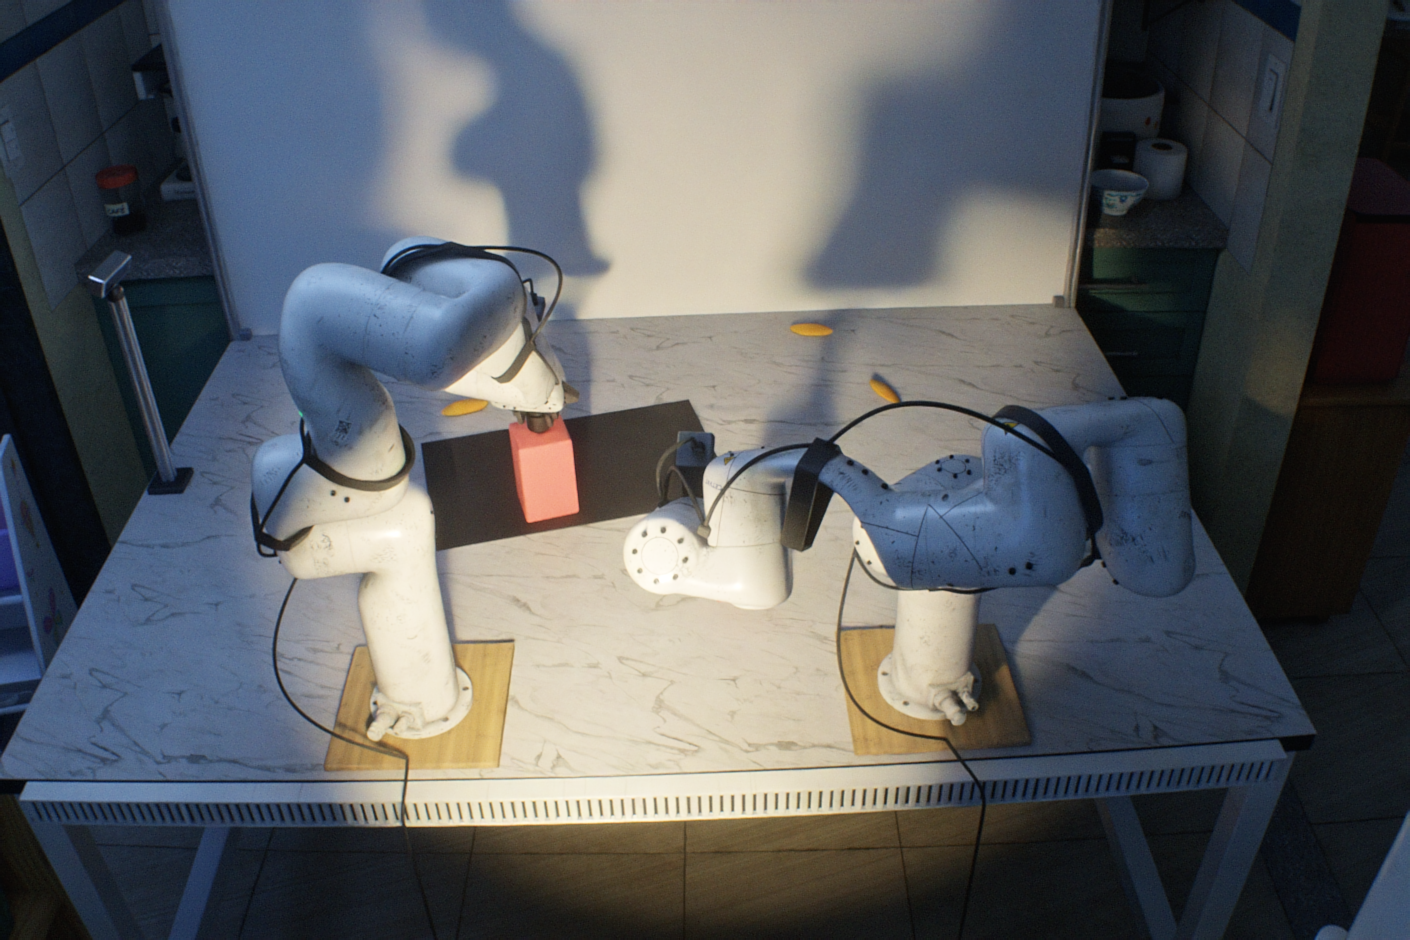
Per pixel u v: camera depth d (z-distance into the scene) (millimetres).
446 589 1695
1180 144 2419
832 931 2116
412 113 2103
